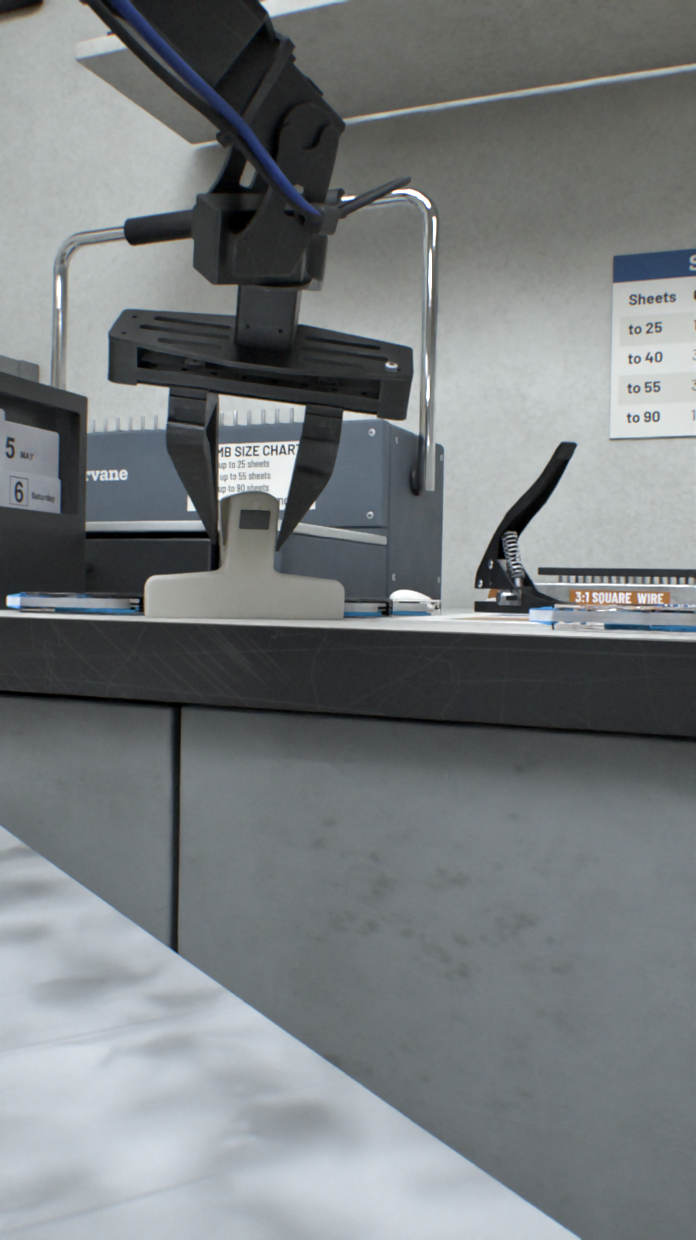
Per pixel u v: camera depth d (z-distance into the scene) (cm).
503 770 46.9
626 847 44.8
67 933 30.1
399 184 52.9
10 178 149.9
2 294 150.7
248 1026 23.9
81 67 145.0
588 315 118.8
